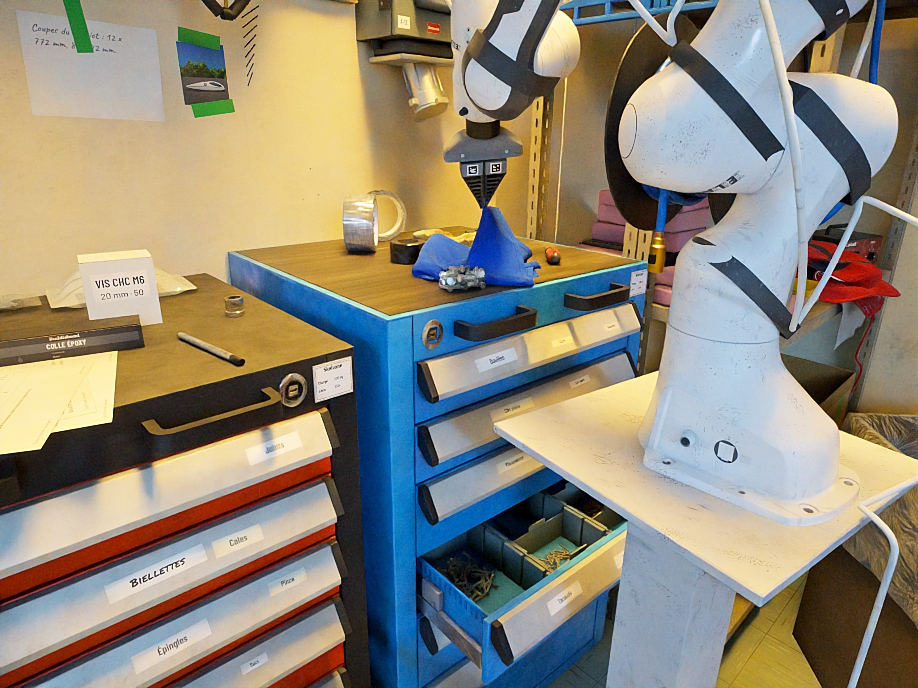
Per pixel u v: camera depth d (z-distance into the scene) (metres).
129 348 0.745
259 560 0.760
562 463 0.625
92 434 0.585
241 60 1.123
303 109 1.233
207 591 0.720
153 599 0.637
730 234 0.570
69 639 0.588
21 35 0.890
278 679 0.786
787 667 1.475
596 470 0.613
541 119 1.369
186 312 0.899
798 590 1.729
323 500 0.777
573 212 1.974
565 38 0.737
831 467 0.561
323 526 0.770
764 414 0.557
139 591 0.632
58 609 0.588
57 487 0.576
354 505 0.842
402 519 0.900
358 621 0.909
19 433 0.535
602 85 1.911
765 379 0.575
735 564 0.481
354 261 1.118
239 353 0.740
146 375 0.669
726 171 0.525
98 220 1.025
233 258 1.172
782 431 0.548
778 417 0.555
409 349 0.820
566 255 1.208
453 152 0.911
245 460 0.682
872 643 1.238
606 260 1.167
